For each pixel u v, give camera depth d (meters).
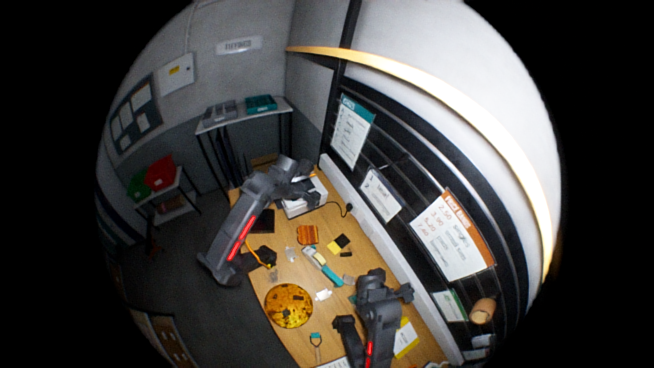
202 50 0.526
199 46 0.471
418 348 0.391
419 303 0.490
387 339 0.187
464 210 0.306
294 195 0.444
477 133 0.241
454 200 0.331
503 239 0.193
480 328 0.174
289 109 1.157
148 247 0.797
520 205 0.151
